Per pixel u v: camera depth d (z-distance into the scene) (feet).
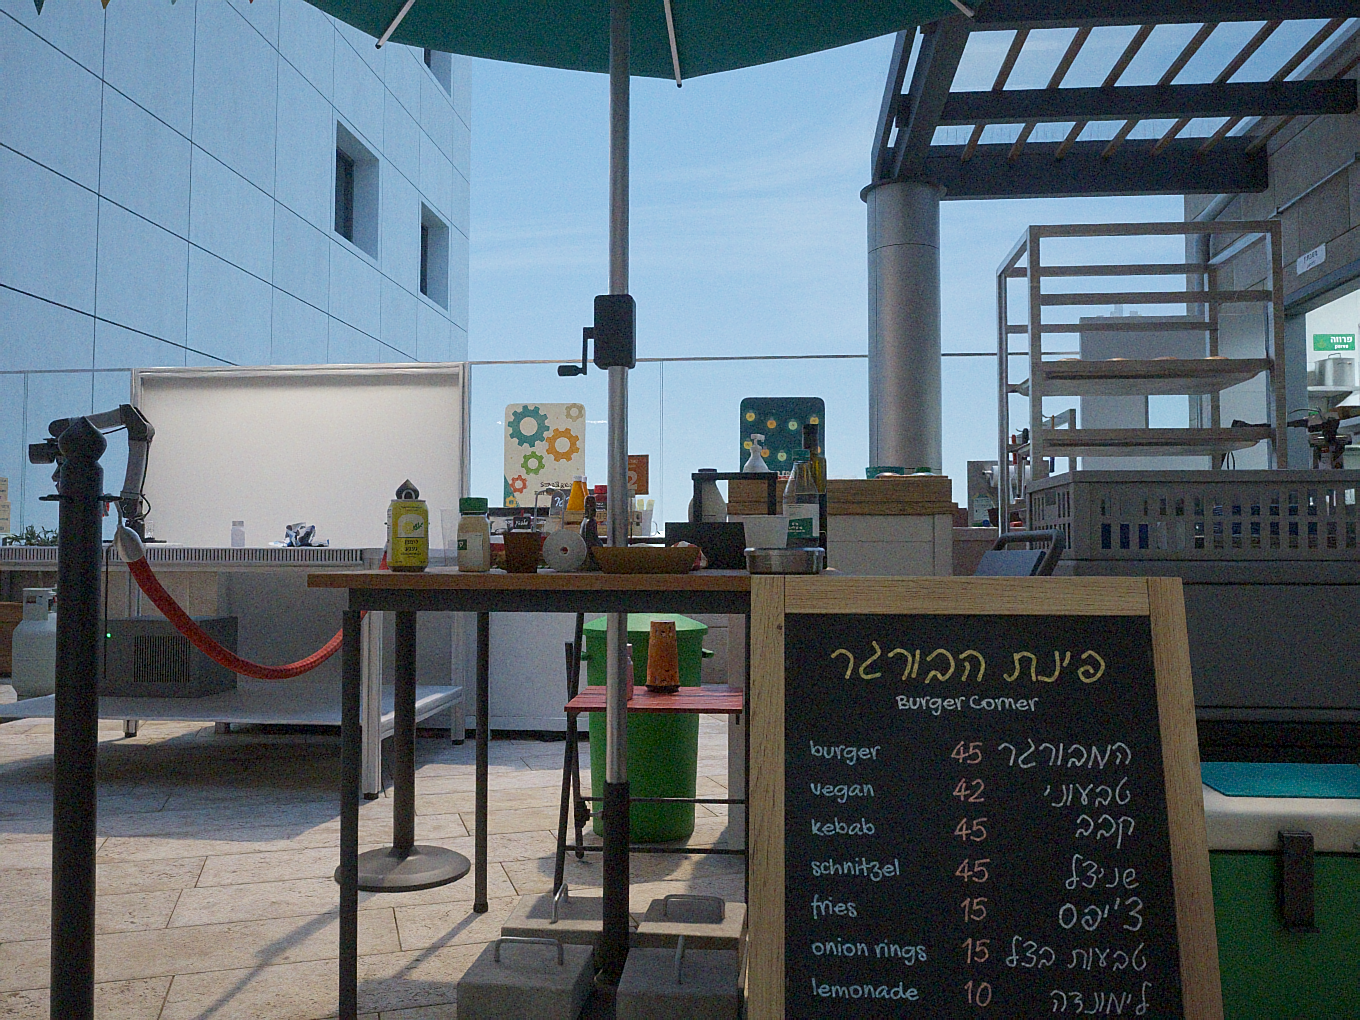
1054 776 3.859
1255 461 18.892
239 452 14.360
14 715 11.213
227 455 14.373
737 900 7.634
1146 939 3.684
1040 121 16.640
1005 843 3.816
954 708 3.960
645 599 5.022
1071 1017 3.643
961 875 3.802
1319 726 6.273
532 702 14.123
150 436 11.501
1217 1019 3.578
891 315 18.712
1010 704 3.943
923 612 4.049
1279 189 18.595
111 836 9.239
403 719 8.274
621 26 6.311
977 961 3.721
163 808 10.262
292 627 14.518
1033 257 8.044
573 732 7.738
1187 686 3.877
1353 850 4.641
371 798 10.693
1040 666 3.969
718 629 20.306
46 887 7.813
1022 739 3.906
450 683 14.251
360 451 14.212
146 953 6.551
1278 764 5.638
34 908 7.349
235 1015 5.682
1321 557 6.341
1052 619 4.011
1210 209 20.753
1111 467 19.154
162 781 11.469
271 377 14.364
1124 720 3.886
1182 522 6.654
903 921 3.781
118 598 21.623
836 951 3.778
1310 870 4.587
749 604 4.970
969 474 19.750
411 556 5.431
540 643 14.144
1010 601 4.026
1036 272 8.037
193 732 14.579
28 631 16.723
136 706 11.815
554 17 9.043
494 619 14.224
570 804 10.538
